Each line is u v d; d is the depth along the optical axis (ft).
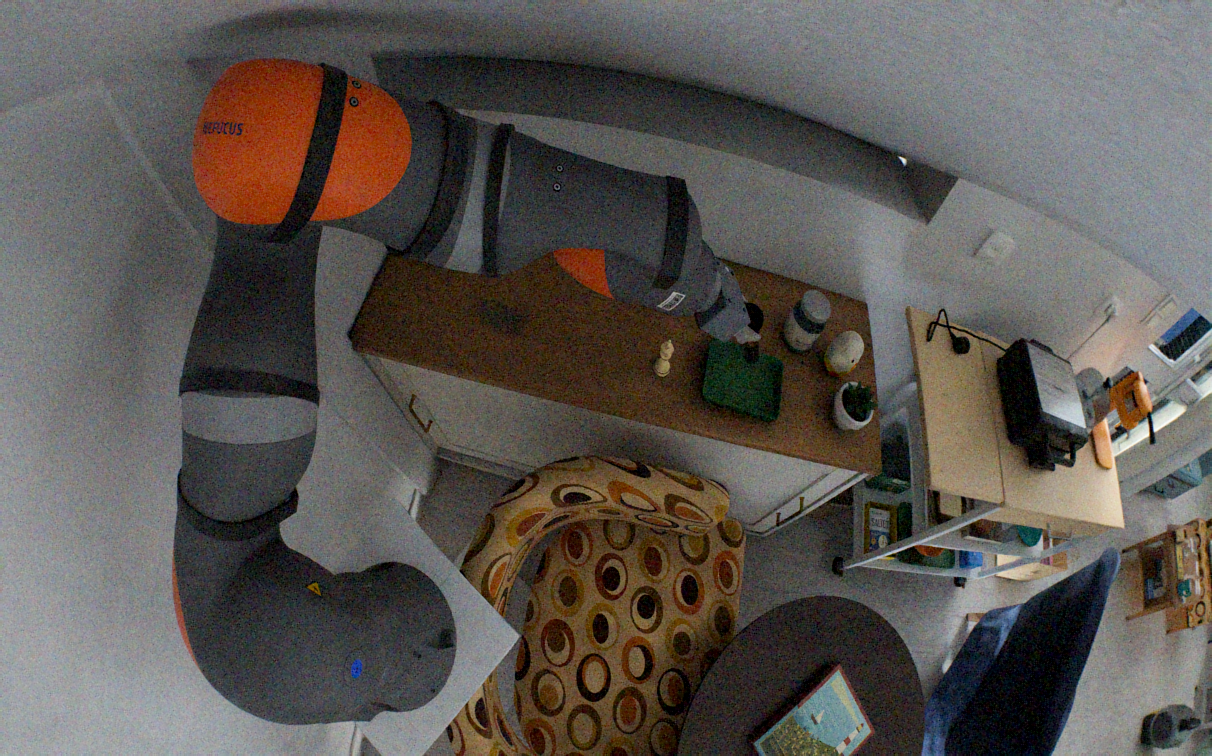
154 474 1.451
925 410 2.591
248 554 1.105
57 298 0.831
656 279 1.514
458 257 1.287
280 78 0.733
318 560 3.017
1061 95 0.279
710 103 2.910
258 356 0.943
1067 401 2.217
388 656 1.496
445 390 3.660
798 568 4.844
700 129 2.755
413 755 1.954
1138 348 2.278
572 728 2.970
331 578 1.279
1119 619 4.008
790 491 3.603
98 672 0.967
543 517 2.871
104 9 0.274
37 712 0.546
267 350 0.967
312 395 1.126
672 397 2.925
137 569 1.316
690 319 3.181
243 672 0.903
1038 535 3.228
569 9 0.927
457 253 1.270
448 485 5.141
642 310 3.196
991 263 2.516
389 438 3.847
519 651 3.308
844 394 2.808
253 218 0.880
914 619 4.516
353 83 0.875
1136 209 0.381
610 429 3.284
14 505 0.646
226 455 0.901
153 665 1.339
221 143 0.698
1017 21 0.216
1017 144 0.610
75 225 0.855
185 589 0.924
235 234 1.006
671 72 2.285
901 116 1.075
